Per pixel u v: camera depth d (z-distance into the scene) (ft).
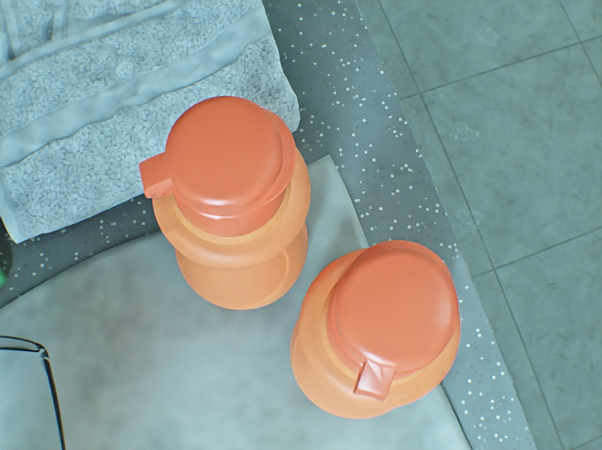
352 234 1.753
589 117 5.027
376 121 1.814
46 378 1.672
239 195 1.116
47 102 1.693
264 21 1.710
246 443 1.654
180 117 1.146
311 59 1.842
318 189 1.772
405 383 1.235
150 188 1.146
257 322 1.710
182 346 1.695
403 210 1.772
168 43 1.729
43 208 1.679
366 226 1.762
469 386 1.694
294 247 1.525
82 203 1.690
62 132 1.676
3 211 1.676
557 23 5.164
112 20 1.781
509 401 1.689
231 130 1.128
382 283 1.089
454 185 4.906
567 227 4.868
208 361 1.690
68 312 1.701
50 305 1.703
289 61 1.839
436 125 4.984
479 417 1.681
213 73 1.699
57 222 1.699
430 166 4.927
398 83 5.037
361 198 1.775
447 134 4.974
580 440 4.595
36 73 1.709
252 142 1.125
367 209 1.770
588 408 4.636
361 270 1.096
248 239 1.270
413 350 1.078
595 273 4.812
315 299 1.263
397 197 1.778
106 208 1.725
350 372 1.224
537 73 5.080
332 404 1.513
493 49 5.107
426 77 5.051
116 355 1.687
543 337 4.722
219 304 1.623
